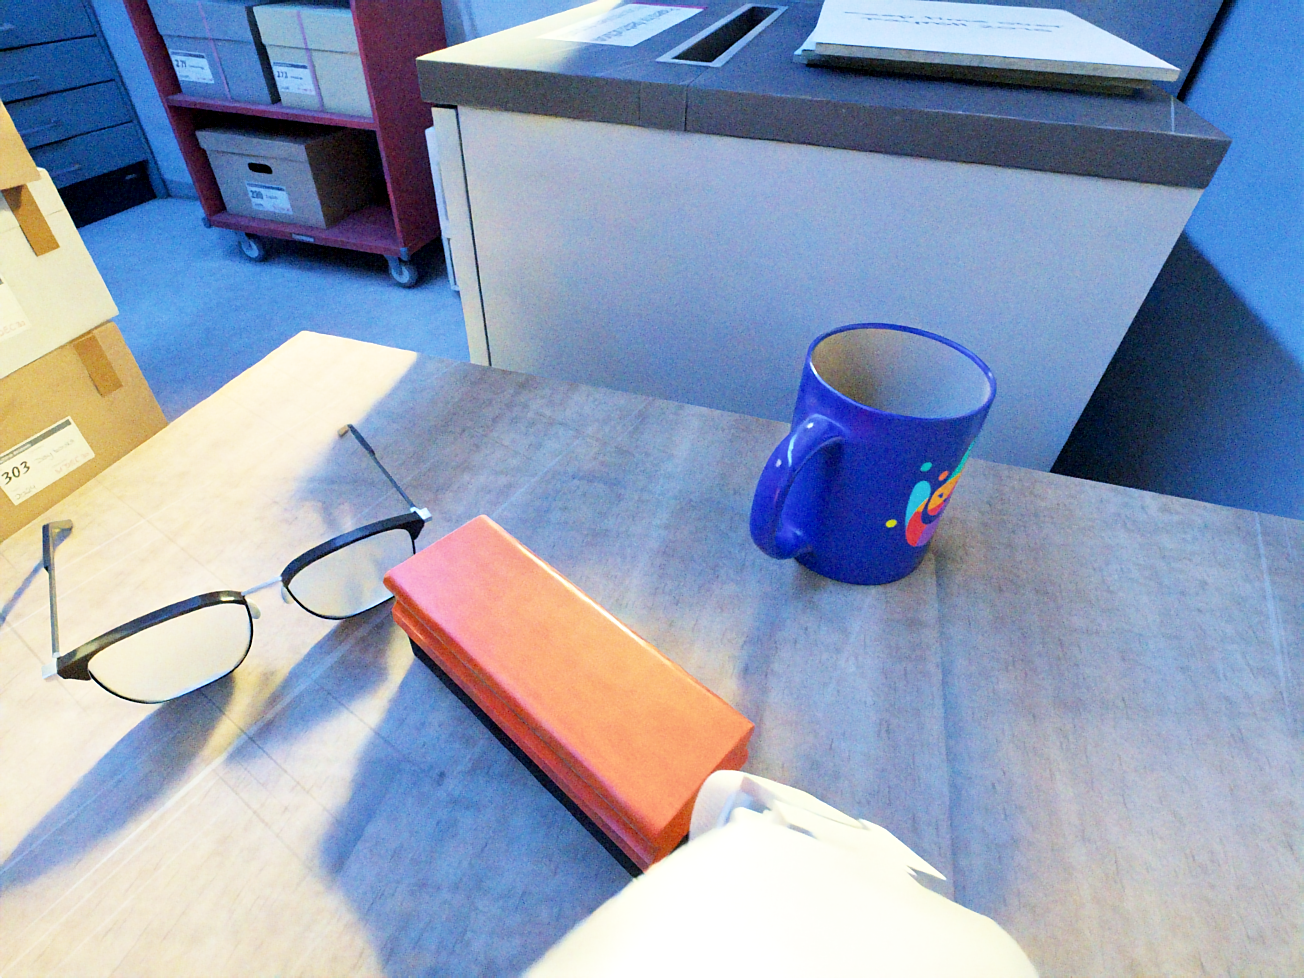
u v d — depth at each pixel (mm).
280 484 376
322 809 245
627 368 537
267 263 2365
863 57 441
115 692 257
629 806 196
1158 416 682
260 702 276
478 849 237
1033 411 466
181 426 412
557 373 559
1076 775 264
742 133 405
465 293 536
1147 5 718
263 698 277
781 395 513
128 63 2508
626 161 437
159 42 1982
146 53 1954
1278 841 248
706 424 433
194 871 228
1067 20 553
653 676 229
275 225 2232
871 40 438
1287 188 560
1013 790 259
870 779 260
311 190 2150
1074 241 395
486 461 397
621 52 471
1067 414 461
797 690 289
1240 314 586
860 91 400
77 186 2501
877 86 413
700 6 681
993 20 535
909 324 452
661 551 347
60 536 341
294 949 212
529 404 443
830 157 403
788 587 332
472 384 458
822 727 276
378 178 2516
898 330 328
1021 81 432
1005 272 416
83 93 2421
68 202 2483
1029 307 425
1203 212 681
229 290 2201
